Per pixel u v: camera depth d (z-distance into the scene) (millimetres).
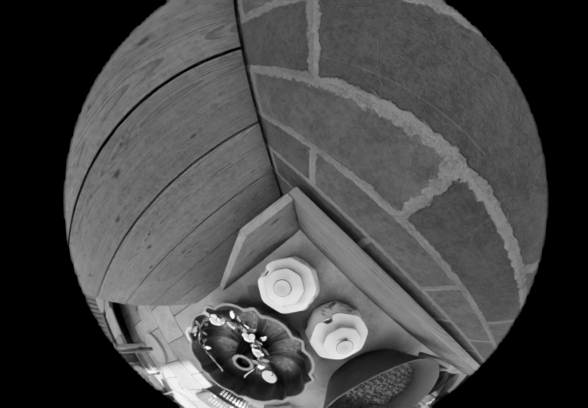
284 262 249
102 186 57
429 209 83
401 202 104
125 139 69
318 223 205
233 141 201
